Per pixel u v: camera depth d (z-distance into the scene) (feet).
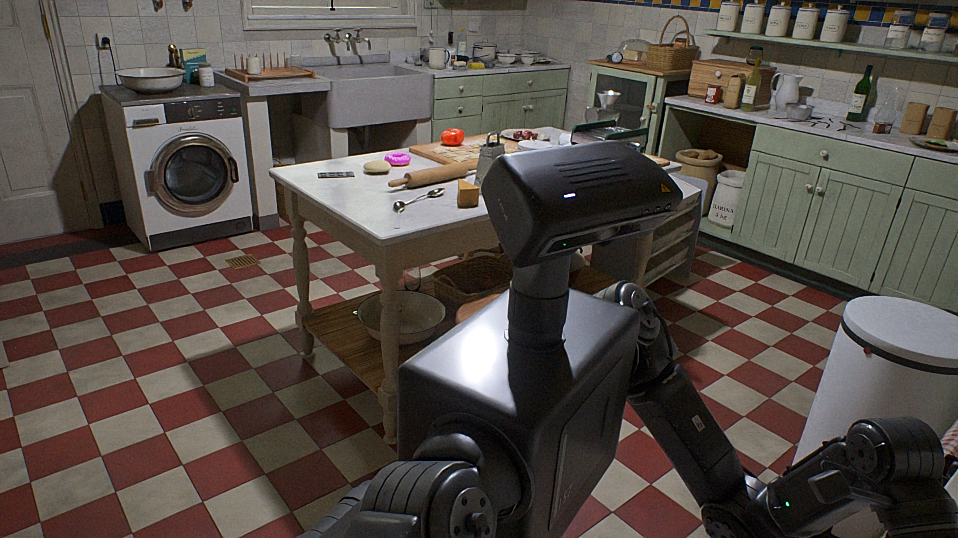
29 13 10.728
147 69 11.451
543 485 2.046
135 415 7.533
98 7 11.289
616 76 13.907
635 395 2.837
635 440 7.545
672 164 8.762
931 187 9.758
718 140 13.975
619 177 1.895
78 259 11.259
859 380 5.732
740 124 13.497
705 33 12.807
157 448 7.047
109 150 12.221
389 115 13.559
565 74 16.682
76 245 11.788
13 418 7.383
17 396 7.749
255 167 12.231
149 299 10.076
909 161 9.901
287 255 11.822
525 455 1.897
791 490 2.433
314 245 12.299
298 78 12.584
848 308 5.978
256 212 12.709
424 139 14.560
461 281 9.312
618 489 6.810
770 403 8.340
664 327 2.810
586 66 16.407
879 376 5.574
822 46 11.186
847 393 5.863
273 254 11.834
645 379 2.759
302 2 13.873
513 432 1.891
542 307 2.142
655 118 13.469
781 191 11.605
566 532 6.251
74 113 11.604
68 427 7.289
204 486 6.574
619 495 6.731
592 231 1.808
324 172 7.591
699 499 2.878
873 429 2.000
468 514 1.726
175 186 12.685
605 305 2.553
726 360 9.240
